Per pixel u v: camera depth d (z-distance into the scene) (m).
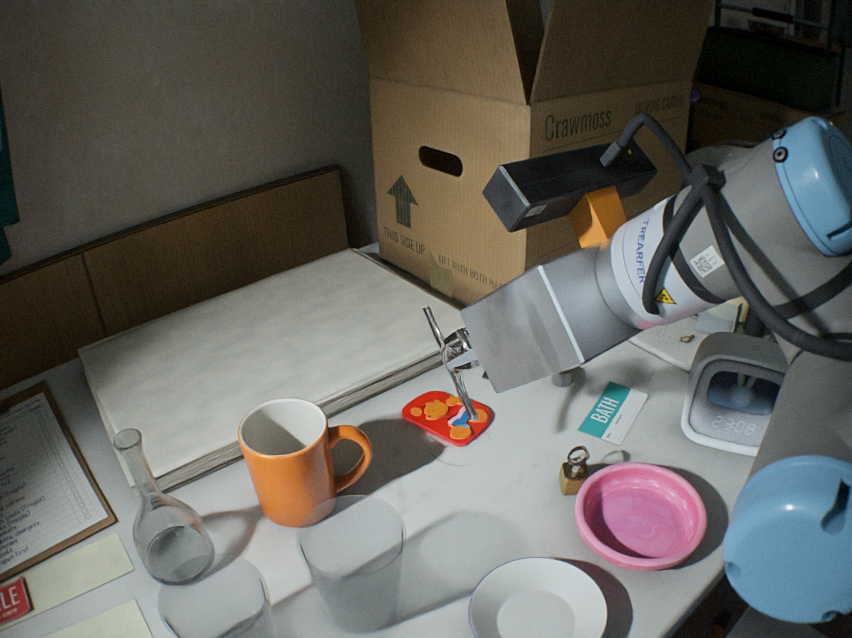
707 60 1.534
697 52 0.816
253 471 0.517
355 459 0.625
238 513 0.564
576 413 0.670
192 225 0.914
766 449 0.195
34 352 0.812
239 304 0.849
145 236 0.872
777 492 0.165
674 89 0.830
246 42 0.874
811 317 0.237
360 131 1.079
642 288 0.308
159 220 0.891
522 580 0.474
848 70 3.982
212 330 0.793
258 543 0.532
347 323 0.794
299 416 0.567
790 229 0.226
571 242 0.799
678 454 0.602
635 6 0.652
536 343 0.346
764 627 0.417
